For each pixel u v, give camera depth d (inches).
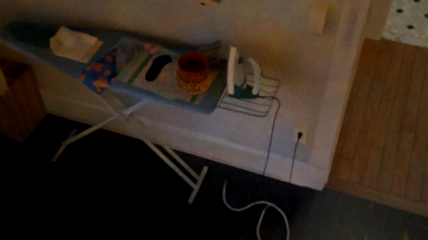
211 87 102.10
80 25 119.16
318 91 108.72
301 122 116.26
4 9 124.08
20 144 137.65
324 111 110.96
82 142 138.22
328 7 94.11
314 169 124.25
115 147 137.21
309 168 124.60
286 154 125.44
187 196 127.43
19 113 132.76
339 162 134.66
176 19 108.40
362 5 91.44
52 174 131.49
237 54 96.47
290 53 104.44
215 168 133.00
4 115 130.54
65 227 121.82
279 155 126.53
